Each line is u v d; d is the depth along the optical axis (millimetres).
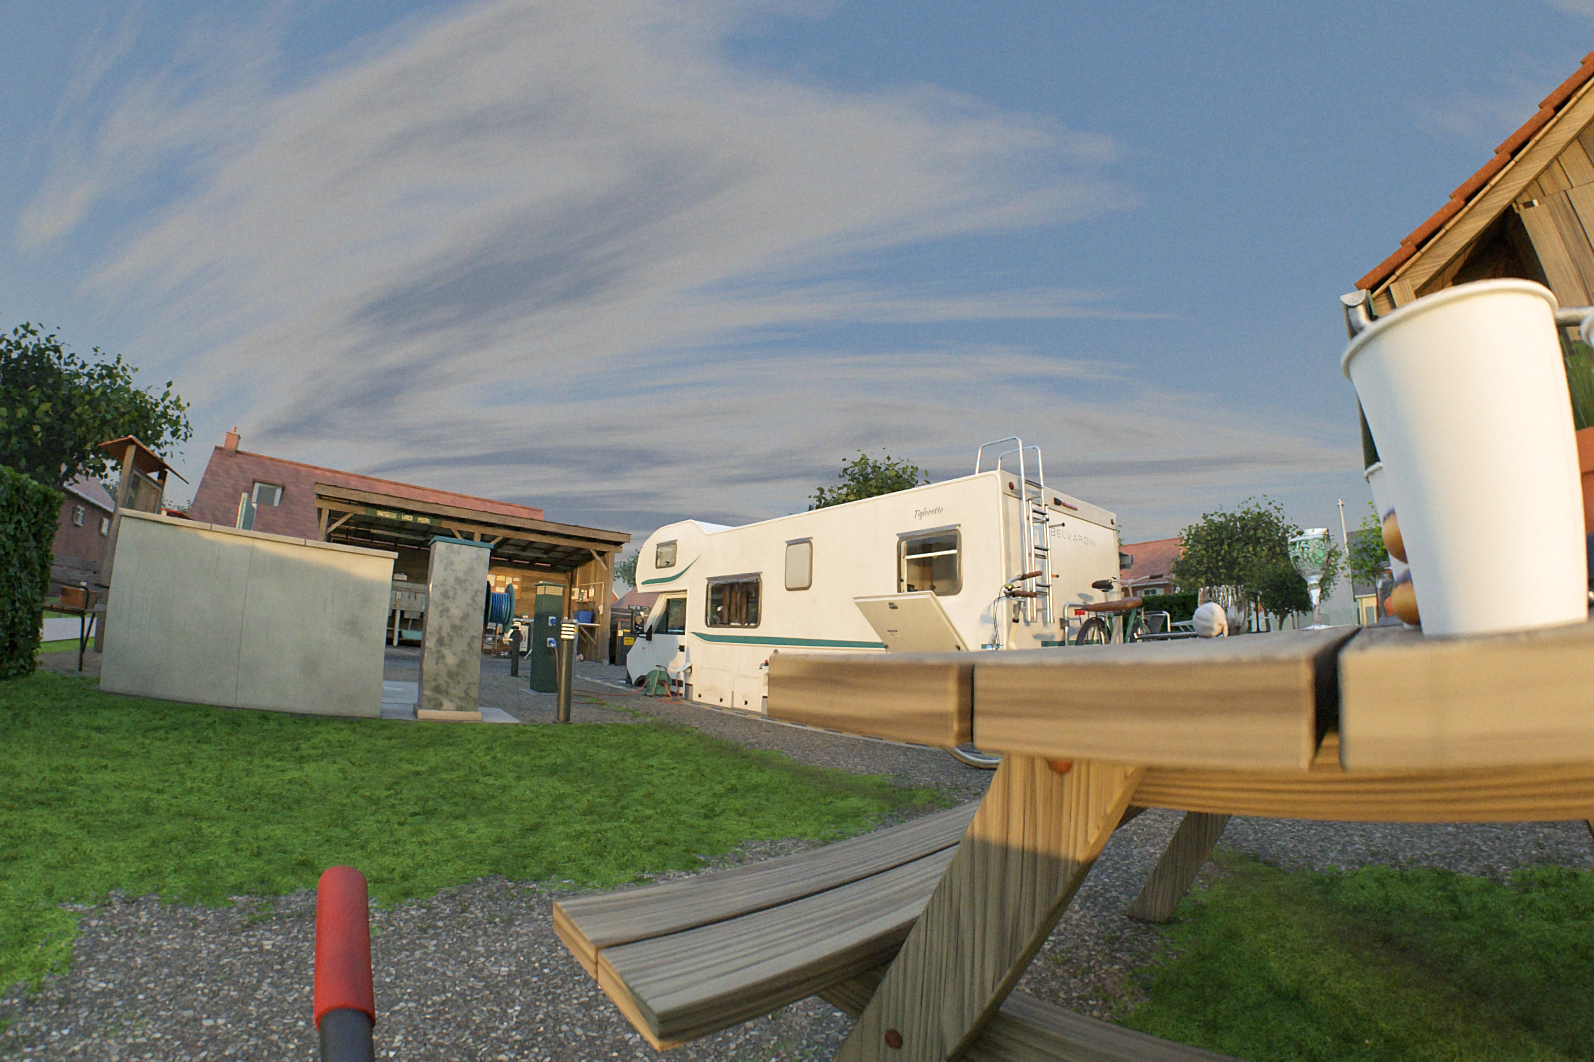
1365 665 133
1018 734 221
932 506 4761
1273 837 1626
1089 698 202
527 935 1179
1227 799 344
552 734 3941
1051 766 410
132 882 865
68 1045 382
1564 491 110
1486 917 755
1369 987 708
